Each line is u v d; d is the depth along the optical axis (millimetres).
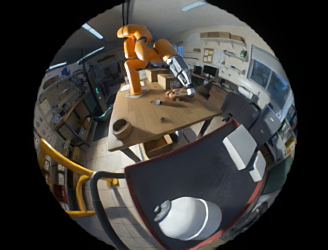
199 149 297
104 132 1337
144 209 142
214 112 443
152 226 90
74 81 527
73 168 224
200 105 491
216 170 227
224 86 1126
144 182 213
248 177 157
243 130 295
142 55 229
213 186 186
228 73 1231
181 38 1777
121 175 190
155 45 208
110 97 2568
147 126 361
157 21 662
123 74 3954
